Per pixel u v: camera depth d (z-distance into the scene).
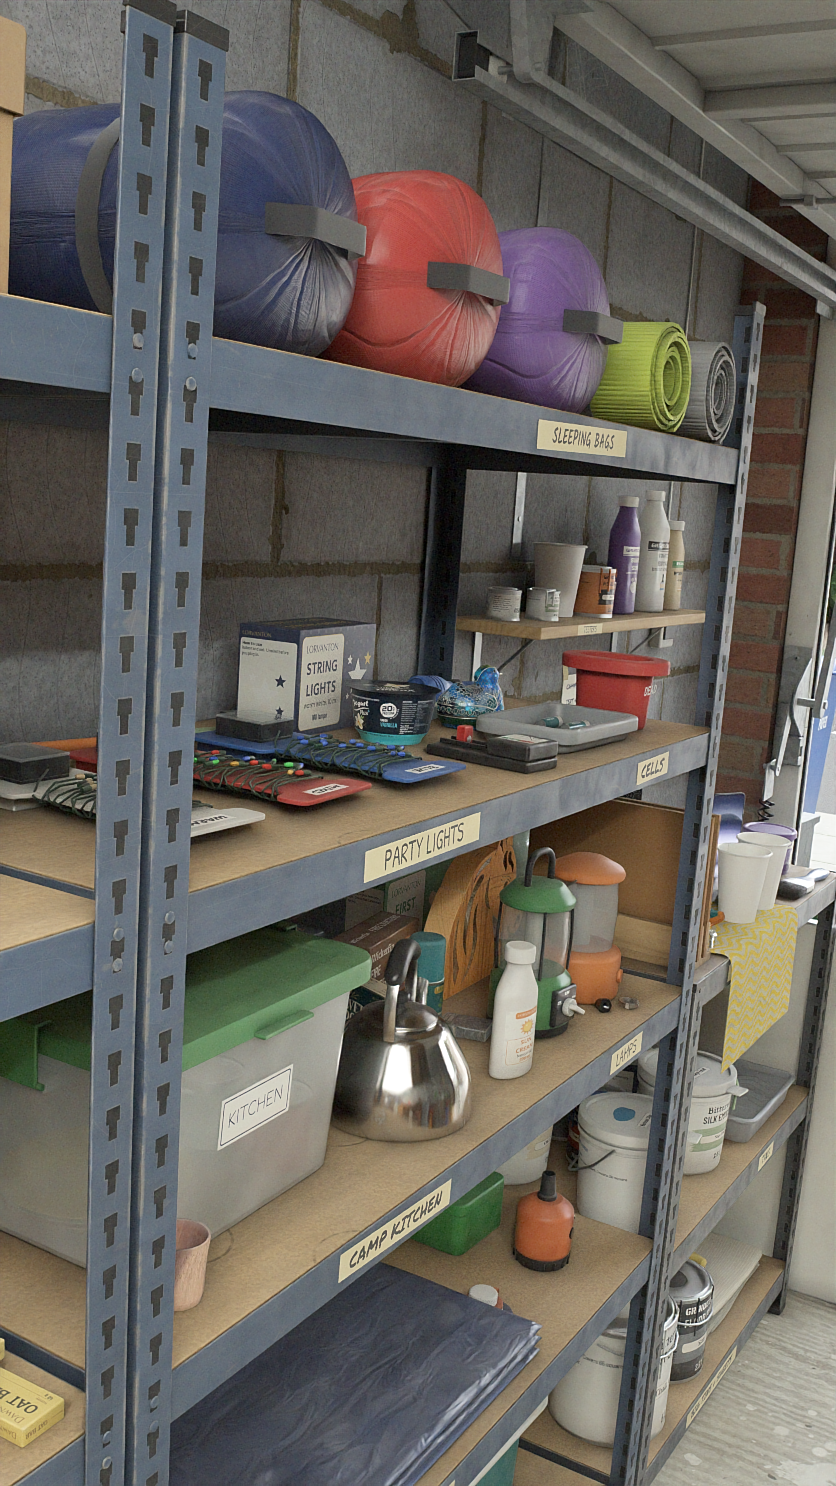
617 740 1.646
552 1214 1.835
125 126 0.762
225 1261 1.131
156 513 0.843
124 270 0.780
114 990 0.866
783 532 2.951
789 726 2.942
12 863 0.957
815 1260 2.750
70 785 1.126
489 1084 1.521
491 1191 1.916
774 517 2.957
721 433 1.678
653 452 1.487
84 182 0.929
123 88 0.758
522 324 1.290
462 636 2.115
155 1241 0.940
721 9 1.588
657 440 1.491
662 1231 1.937
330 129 1.647
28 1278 1.084
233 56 1.483
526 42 1.493
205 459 0.864
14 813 1.098
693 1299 2.274
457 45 1.501
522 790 1.339
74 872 0.946
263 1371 1.522
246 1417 1.442
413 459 1.902
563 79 2.124
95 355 0.774
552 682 2.416
